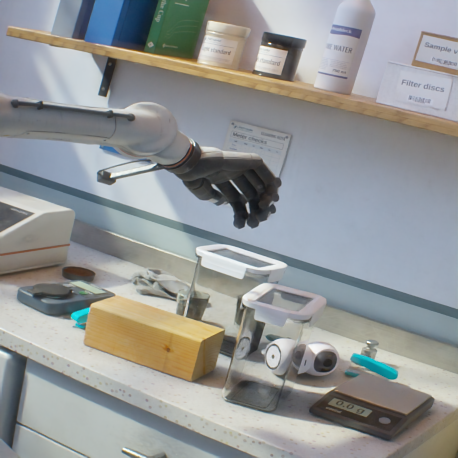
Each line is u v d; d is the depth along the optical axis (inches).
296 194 78.84
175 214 84.11
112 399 58.91
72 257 83.14
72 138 49.09
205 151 56.40
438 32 72.59
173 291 76.61
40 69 89.85
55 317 66.34
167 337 59.91
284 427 55.94
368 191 76.10
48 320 65.35
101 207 87.62
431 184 73.81
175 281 76.72
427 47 65.33
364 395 60.90
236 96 80.59
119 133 50.83
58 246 78.13
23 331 61.97
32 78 90.37
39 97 90.10
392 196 75.26
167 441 57.33
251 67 79.78
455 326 73.80
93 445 60.00
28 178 91.37
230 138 80.86
